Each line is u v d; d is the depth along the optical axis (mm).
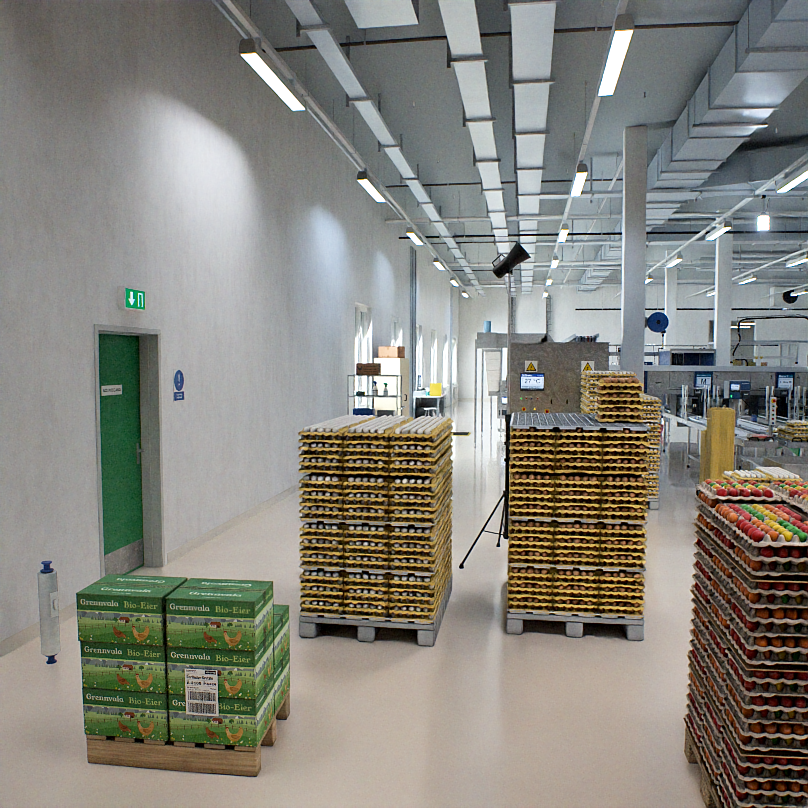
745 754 2455
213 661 3106
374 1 6499
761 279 32356
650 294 33209
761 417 13250
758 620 2431
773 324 32388
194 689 3118
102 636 3142
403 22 6919
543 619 4796
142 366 6282
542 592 4821
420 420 5279
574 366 10751
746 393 11099
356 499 4649
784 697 2444
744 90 8144
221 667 3104
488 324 15401
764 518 2725
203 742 3137
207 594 3154
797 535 2428
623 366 11838
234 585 3287
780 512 2761
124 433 6064
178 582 3320
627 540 4724
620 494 4683
